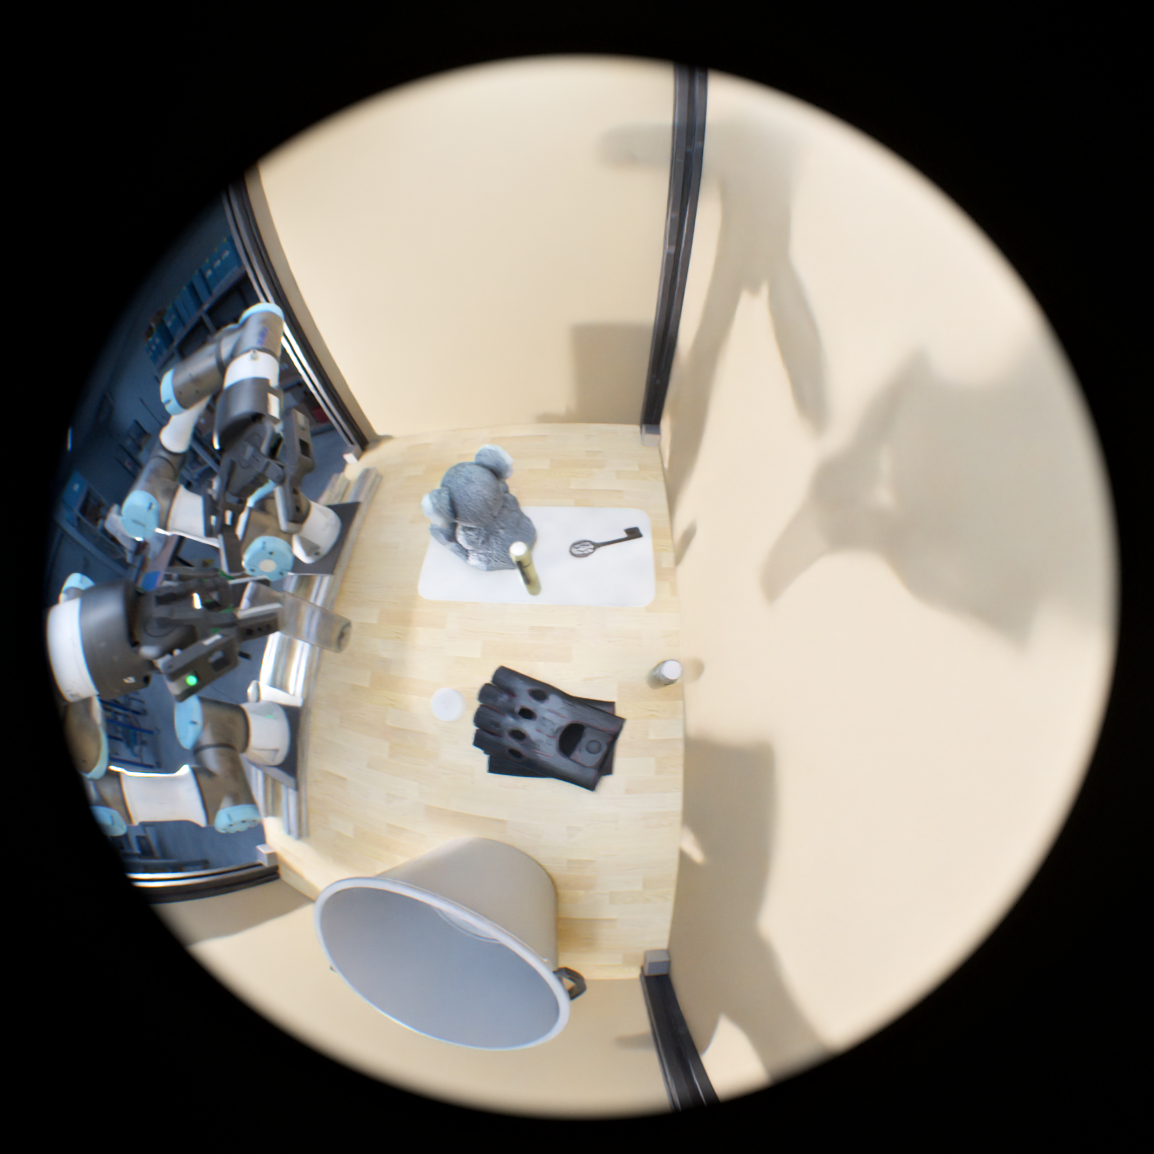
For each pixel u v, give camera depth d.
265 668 0.426
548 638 0.497
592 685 0.466
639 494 0.611
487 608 0.519
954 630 0.067
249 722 0.304
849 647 0.136
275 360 0.159
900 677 0.095
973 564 0.058
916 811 0.061
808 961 0.061
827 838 0.111
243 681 1.268
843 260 0.072
